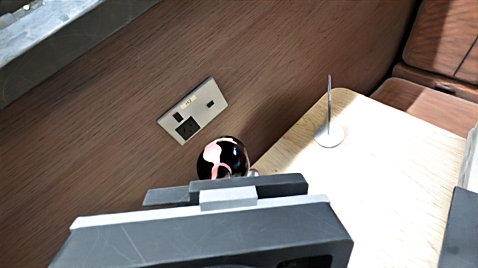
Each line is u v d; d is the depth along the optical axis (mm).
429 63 790
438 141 435
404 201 395
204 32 319
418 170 417
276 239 73
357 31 608
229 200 84
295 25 435
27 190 275
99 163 318
